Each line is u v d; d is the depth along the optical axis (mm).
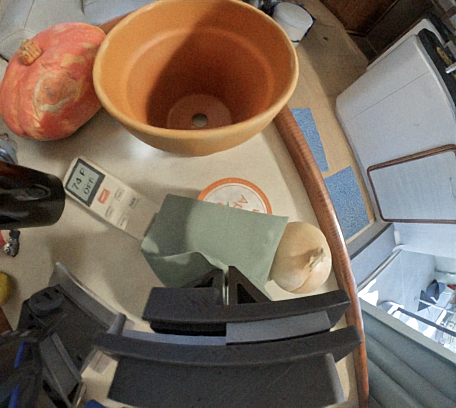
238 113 193
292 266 161
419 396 144
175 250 153
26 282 172
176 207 161
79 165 176
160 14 99
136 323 195
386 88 735
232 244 147
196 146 102
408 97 631
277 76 121
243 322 61
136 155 207
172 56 144
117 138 205
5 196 95
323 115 1274
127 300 196
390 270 1308
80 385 102
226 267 117
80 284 182
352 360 233
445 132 508
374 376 244
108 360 175
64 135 161
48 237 185
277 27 98
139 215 185
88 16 652
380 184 1090
